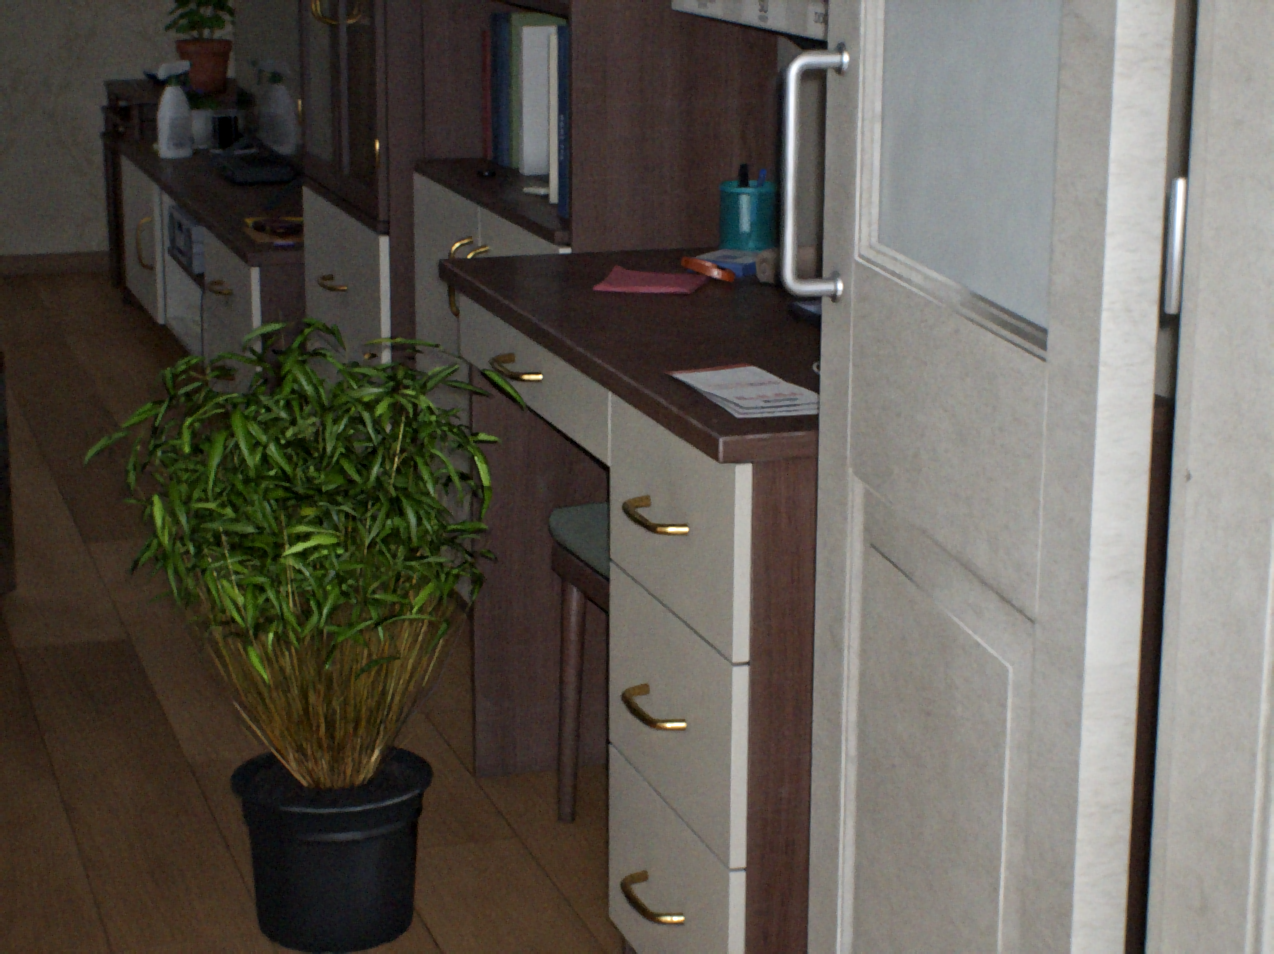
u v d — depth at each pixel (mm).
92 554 5004
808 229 3798
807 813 2752
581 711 3869
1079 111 1767
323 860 3201
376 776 3298
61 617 4608
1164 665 1799
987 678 2010
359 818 3188
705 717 2781
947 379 2060
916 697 2185
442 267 3651
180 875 3484
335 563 3016
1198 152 1709
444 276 3643
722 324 3200
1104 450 1767
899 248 2219
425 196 4530
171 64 6798
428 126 4578
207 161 6782
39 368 6697
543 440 3753
